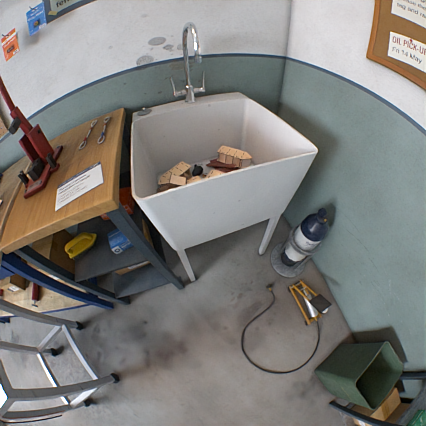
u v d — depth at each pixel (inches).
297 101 31.85
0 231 10.98
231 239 49.81
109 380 23.00
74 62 15.98
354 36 12.77
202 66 25.97
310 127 31.69
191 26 14.44
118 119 22.71
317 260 42.72
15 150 19.36
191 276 39.24
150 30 17.67
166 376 28.58
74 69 16.89
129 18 14.58
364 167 22.88
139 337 33.93
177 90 28.19
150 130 27.59
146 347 32.58
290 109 34.98
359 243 27.82
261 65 28.70
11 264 12.59
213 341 34.09
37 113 18.12
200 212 19.74
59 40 11.43
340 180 29.06
